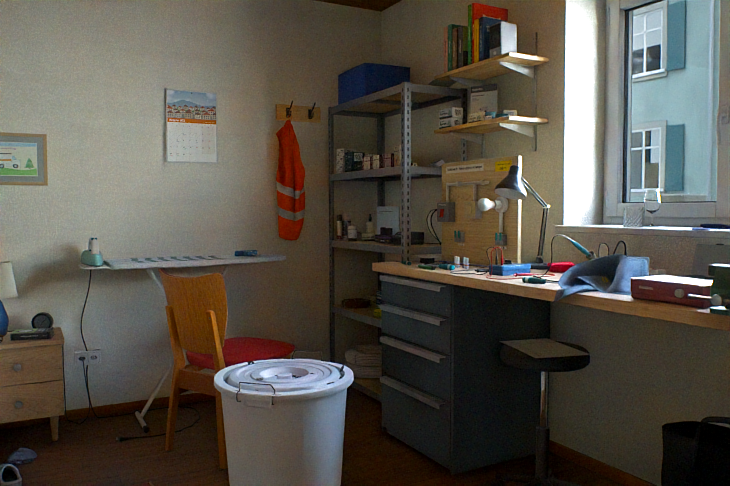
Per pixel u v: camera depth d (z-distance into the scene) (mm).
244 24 3789
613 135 2882
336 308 4025
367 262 4273
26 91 3254
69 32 3336
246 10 3790
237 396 2064
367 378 3901
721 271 1527
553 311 2931
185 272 3694
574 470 2744
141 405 3598
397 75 3742
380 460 2872
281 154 3921
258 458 2087
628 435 2578
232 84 3772
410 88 3250
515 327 2790
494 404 2755
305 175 4026
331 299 4081
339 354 4205
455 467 2669
